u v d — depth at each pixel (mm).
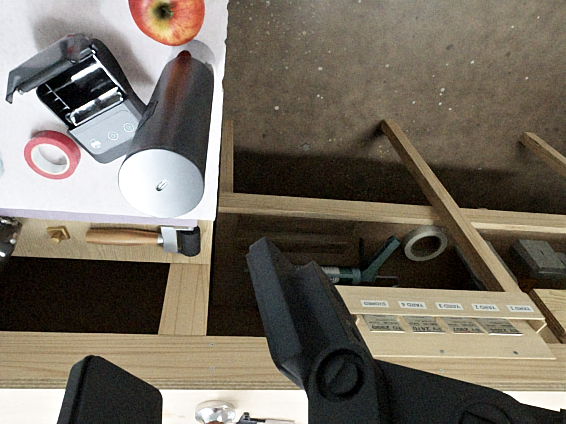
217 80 423
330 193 1624
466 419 55
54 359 538
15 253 668
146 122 249
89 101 409
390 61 1287
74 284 1201
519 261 1074
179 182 231
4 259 532
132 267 1284
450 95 1375
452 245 1085
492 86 1363
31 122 442
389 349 613
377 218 1005
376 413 58
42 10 371
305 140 1458
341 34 1224
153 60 406
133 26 384
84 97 413
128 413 112
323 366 70
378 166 1551
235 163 1505
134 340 576
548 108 1429
